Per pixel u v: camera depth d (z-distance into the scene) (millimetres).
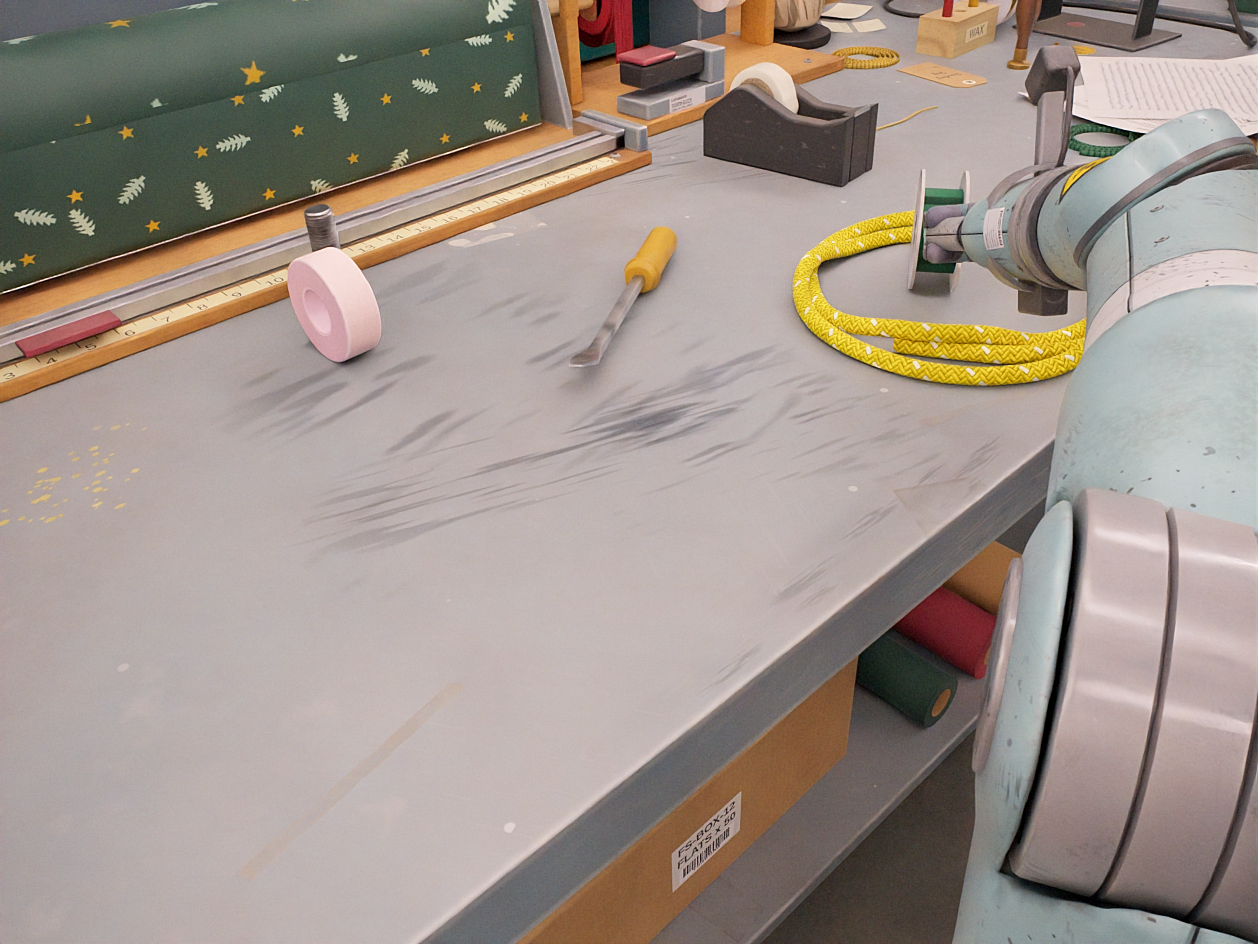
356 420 618
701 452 578
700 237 815
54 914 365
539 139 983
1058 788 199
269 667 458
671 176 924
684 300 728
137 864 380
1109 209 404
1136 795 196
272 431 612
